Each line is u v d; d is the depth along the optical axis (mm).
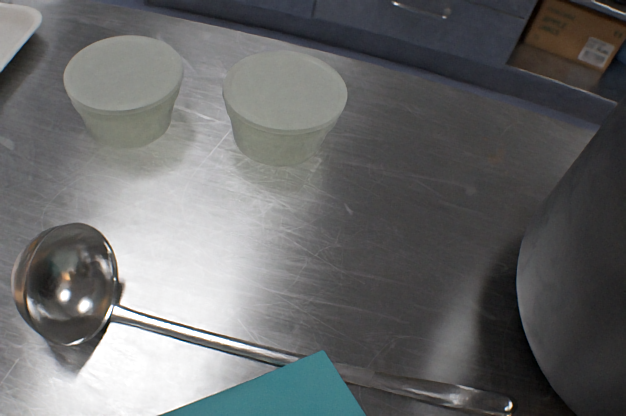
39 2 744
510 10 1684
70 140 619
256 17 2062
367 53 2077
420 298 563
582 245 415
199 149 631
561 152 693
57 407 463
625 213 365
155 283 540
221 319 529
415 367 523
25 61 678
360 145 659
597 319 400
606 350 398
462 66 2010
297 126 664
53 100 648
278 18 2043
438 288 571
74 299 516
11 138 612
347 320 542
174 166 615
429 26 1822
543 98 2020
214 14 2094
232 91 683
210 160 624
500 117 712
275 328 530
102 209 577
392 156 656
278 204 604
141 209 582
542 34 1918
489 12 1713
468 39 1821
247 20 2083
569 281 430
